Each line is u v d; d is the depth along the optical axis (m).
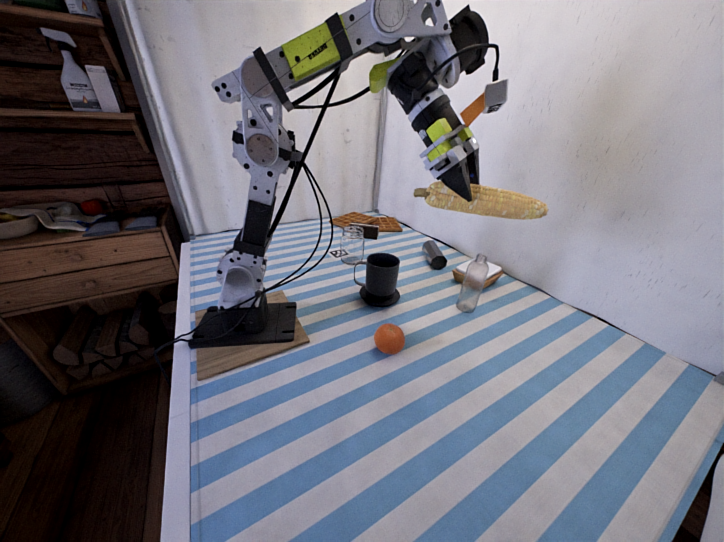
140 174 1.357
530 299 0.703
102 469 1.065
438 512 0.309
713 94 0.436
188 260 0.857
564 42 0.588
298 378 0.466
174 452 0.360
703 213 0.469
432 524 0.299
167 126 0.852
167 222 1.240
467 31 0.342
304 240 1.022
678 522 0.306
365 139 1.191
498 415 0.415
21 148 1.126
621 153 0.545
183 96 0.837
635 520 0.307
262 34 0.855
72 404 1.303
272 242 0.997
